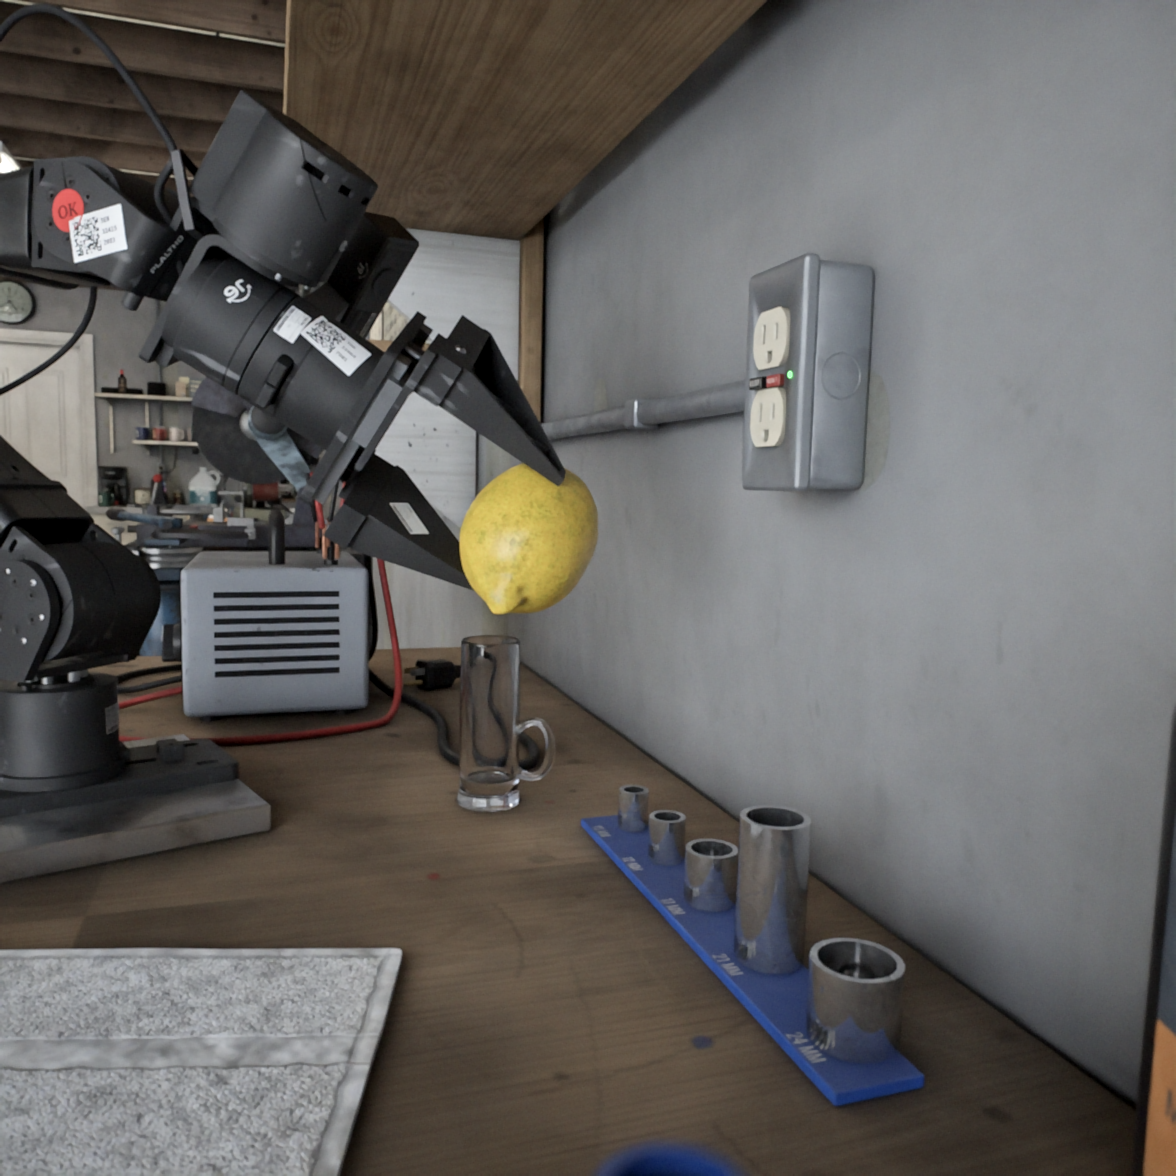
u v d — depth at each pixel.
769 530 0.563
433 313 0.980
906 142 0.438
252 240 0.453
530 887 0.485
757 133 0.571
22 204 0.498
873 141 0.462
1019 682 0.376
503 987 0.387
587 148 0.726
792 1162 0.290
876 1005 0.329
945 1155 0.295
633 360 0.770
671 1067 0.336
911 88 0.435
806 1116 0.311
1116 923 0.333
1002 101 0.381
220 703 0.791
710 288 0.634
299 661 0.807
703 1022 0.365
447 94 0.632
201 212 0.471
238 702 0.795
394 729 0.790
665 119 0.703
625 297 0.786
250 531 2.656
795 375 0.456
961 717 0.407
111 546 0.558
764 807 0.411
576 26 0.535
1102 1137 0.305
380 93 0.633
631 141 0.769
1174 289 0.310
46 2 2.886
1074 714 0.350
